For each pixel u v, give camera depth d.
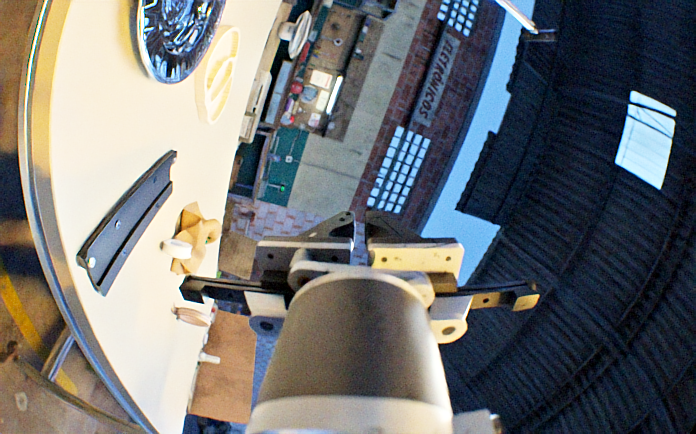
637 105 2.083
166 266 0.430
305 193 4.484
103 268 0.198
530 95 4.407
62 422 0.461
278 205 4.516
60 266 0.141
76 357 0.792
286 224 4.696
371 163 4.412
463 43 3.589
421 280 0.087
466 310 0.091
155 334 0.391
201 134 0.469
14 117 0.328
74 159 0.133
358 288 0.075
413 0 3.191
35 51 0.072
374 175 4.516
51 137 0.099
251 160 4.103
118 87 0.163
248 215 4.521
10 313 0.353
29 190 0.115
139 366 0.305
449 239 0.109
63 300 0.174
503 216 5.733
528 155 5.060
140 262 0.308
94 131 0.151
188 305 0.662
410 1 3.198
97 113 0.147
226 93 0.501
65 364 0.672
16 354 0.324
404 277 0.089
